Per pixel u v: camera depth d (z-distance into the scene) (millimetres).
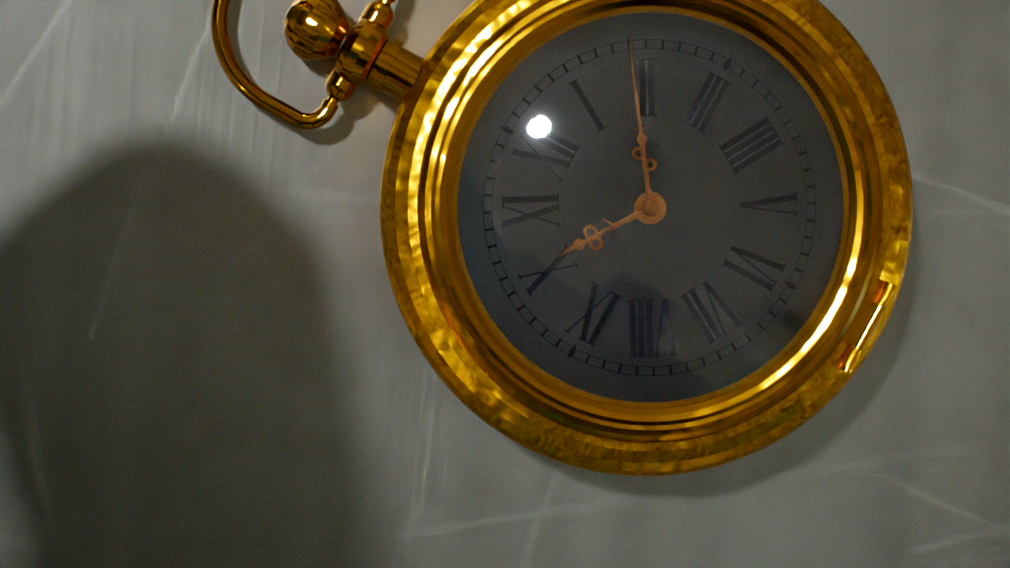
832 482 145
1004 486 147
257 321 136
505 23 130
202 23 133
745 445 132
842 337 131
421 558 140
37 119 132
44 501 136
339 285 137
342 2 135
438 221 129
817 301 131
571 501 142
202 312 136
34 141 132
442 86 130
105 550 137
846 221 131
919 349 145
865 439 145
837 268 131
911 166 143
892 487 146
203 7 133
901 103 142
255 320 136
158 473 137
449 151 129
